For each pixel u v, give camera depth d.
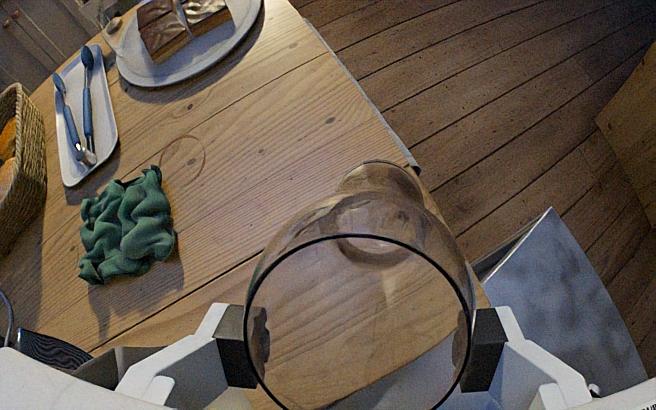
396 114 1.369
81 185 0.423
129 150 0.422
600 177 1.172
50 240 0.410
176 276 0.369
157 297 0.366
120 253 0.367
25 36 1.107
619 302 1.029
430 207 0.350
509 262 0.434
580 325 0.391
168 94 0.435
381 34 1.483
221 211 0.380
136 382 0.071
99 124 0.437
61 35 1.261
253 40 0.437
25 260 0.412
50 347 0.365
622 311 1.016
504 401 0.079
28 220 0.417
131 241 0.348
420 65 1.414
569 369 0.064
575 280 0.409
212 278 0.363
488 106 1.324
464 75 1.375
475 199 1.240
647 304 0.988
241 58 0.431
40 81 1.379
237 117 0.408
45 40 1.211
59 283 0.391
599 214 1.136
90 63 0.465
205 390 0.089
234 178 0.388
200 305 0.357
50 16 1.132
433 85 1.387
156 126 0.424
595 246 1.111
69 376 0.062
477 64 1.384
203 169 0.397
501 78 1.349
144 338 0.356
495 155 1.270
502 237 1.189
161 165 0.407
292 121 0.396
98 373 0.222
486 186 1.245
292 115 0.398
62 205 0.421
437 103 1.357
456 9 1.477
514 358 0.075
